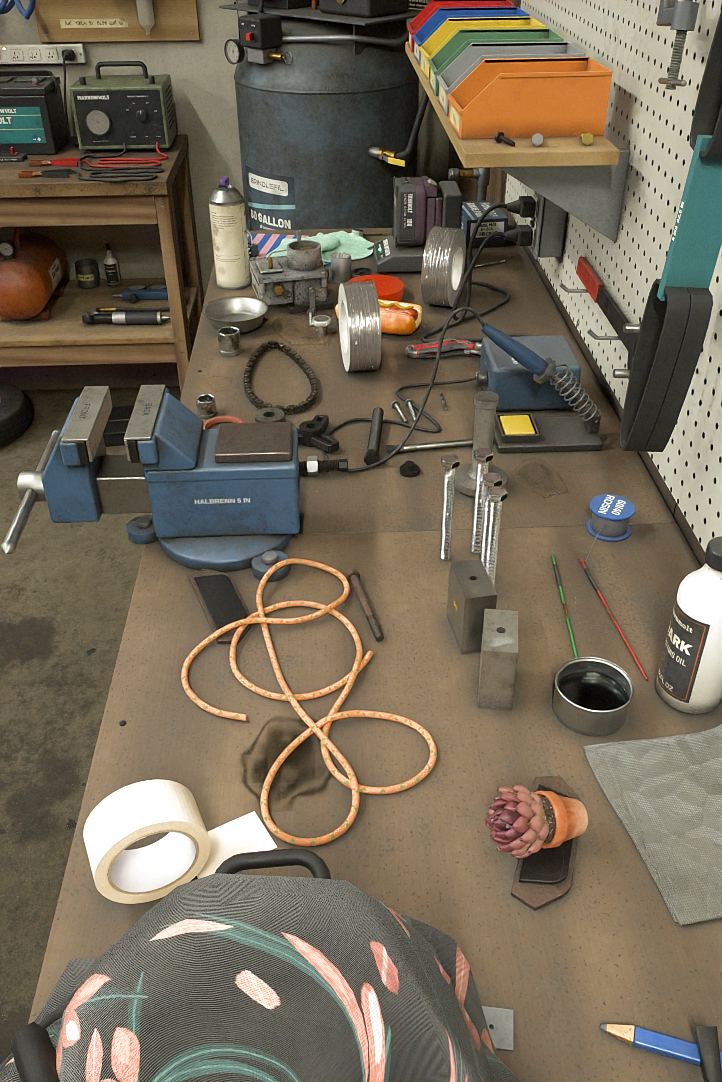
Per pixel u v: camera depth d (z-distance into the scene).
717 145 0.814
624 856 0.765
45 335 2.890
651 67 1.124
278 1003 0.386
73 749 2.098
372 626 0.986
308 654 0.963
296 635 0.987
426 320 1.664
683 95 1.028
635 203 1.197
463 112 1.173
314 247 1.705
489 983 0.679
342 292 1.446
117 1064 0.371
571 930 0.712
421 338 1.587
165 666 0.950
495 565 1.014
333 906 0.430
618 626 0.990
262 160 2.549
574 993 0.673
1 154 2.747
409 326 1.580
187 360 2.921
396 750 0.858
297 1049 0.370
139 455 1.002
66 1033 0.403
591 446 1.286
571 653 0.961
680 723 0.882
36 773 2.043
